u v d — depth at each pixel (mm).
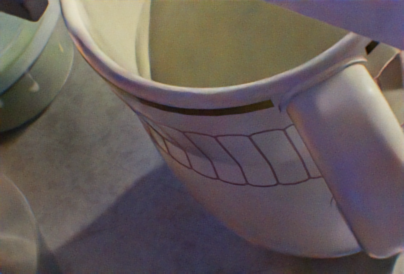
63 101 276
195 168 181
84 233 255
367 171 141
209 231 244
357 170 141
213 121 154
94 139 267
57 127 273
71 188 262
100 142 266
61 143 270
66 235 256
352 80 144
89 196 260
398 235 148
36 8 175
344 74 145
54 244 256
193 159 178
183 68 223
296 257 233
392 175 142
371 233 146
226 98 148
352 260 228
